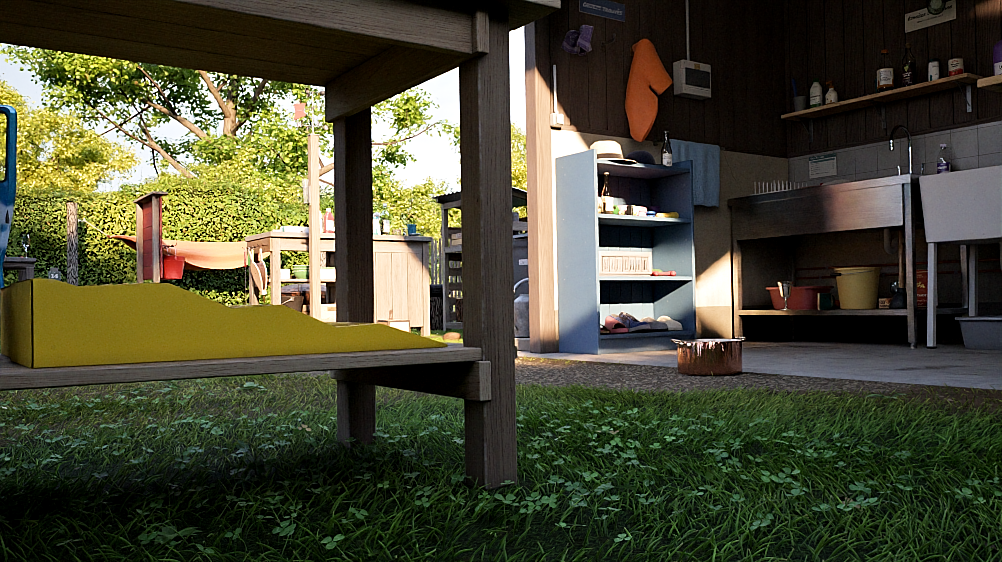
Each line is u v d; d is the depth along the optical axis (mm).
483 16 1293
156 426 2070
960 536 1004
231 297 11785
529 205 4632
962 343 4812
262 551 985
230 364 1084
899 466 1372
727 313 5395
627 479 1283
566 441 1691
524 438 1715
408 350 1261
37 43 1466
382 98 1565
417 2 1246
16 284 1112
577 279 4489
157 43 1477
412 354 1232
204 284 11424
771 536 963
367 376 1599
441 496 1260
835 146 5474
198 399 2606
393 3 1223
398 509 1184
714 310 5328
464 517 1133
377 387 2957
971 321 4248
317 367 1150
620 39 4939
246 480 1402
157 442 1738
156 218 9091
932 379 2770
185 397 2502
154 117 23097
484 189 1303
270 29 1413
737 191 5481
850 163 5388
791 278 5677
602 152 4514
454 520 1118
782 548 967
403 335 1290
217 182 11668
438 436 1740
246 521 1101
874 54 5253
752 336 5524
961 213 4230
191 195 11537
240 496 1254
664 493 1253
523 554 962
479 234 1302
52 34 1420
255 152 18425
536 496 1149
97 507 1229
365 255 1724
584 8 4785
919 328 5023
